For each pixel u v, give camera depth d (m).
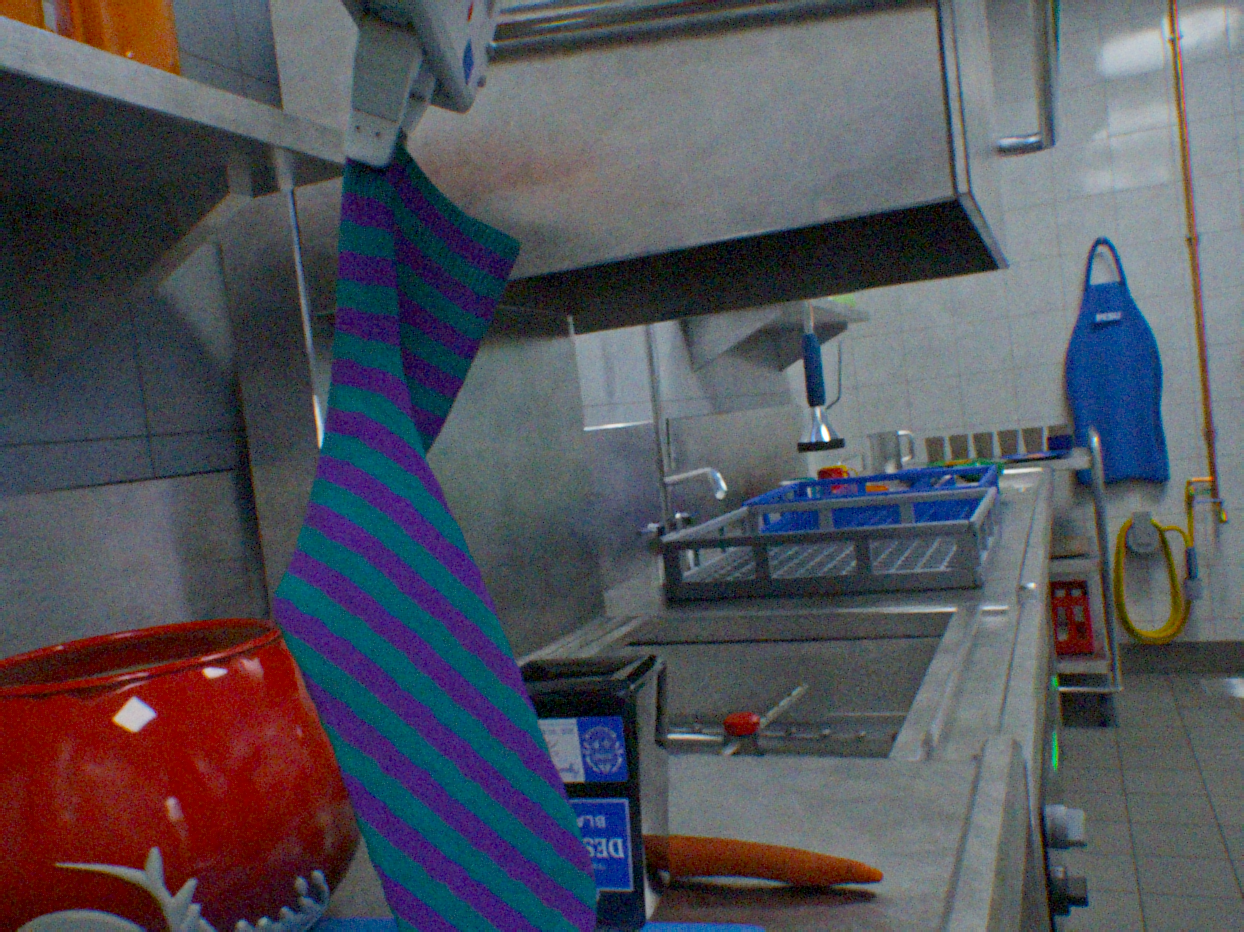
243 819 0.579
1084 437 3.938
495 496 1.367
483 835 0.422
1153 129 3.804
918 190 0.821
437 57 0.403
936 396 4.177
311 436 1.065
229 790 0.578
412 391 0.435
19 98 0.621
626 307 1.583
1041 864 0.837
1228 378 3.787
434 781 0.413
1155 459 3.849
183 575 1.020
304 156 0.806
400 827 0.408
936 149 0.813
